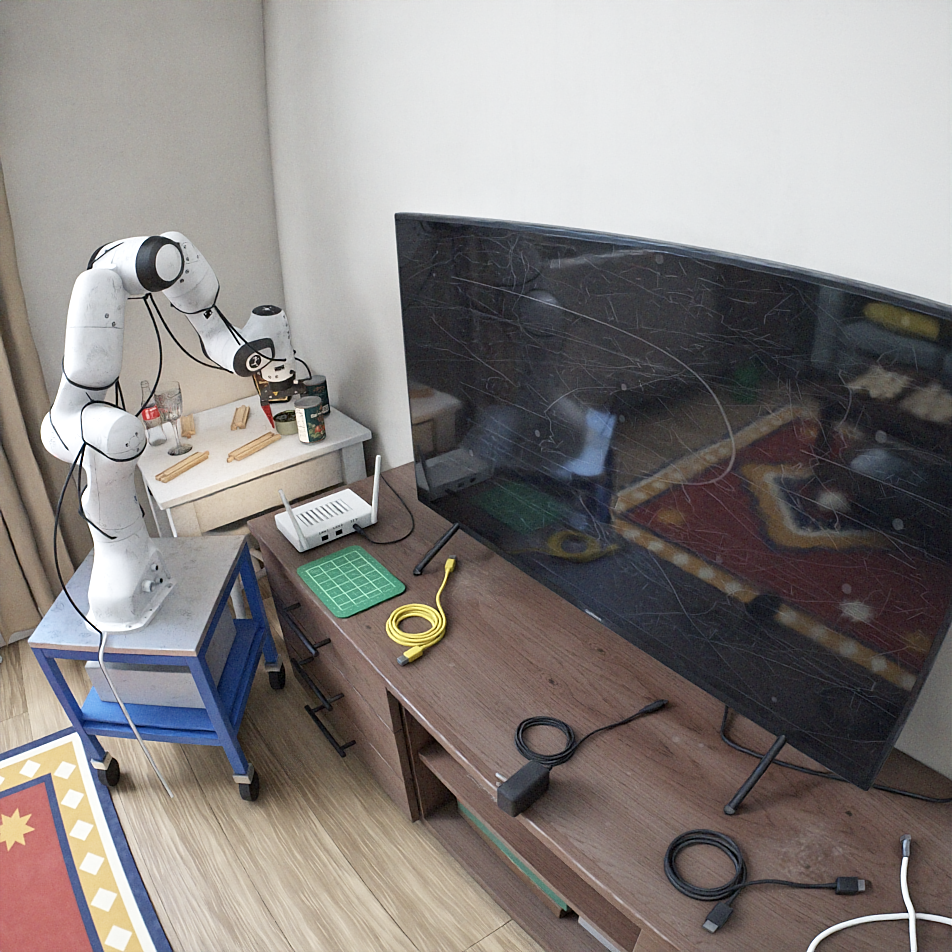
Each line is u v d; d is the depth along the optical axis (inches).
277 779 51.94
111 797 48.32
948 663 25.32
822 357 21.43
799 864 23.70
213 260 68.98
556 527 37.31
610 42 29.94
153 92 57.16
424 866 44.48
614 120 31.89
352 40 48.40
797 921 21.15
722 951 20.62
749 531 26.51
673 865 24.63
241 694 50.73
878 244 23.23
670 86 28.36
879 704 22.88
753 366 24.01
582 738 31.80
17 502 56.18
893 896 20.98
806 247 26.09
